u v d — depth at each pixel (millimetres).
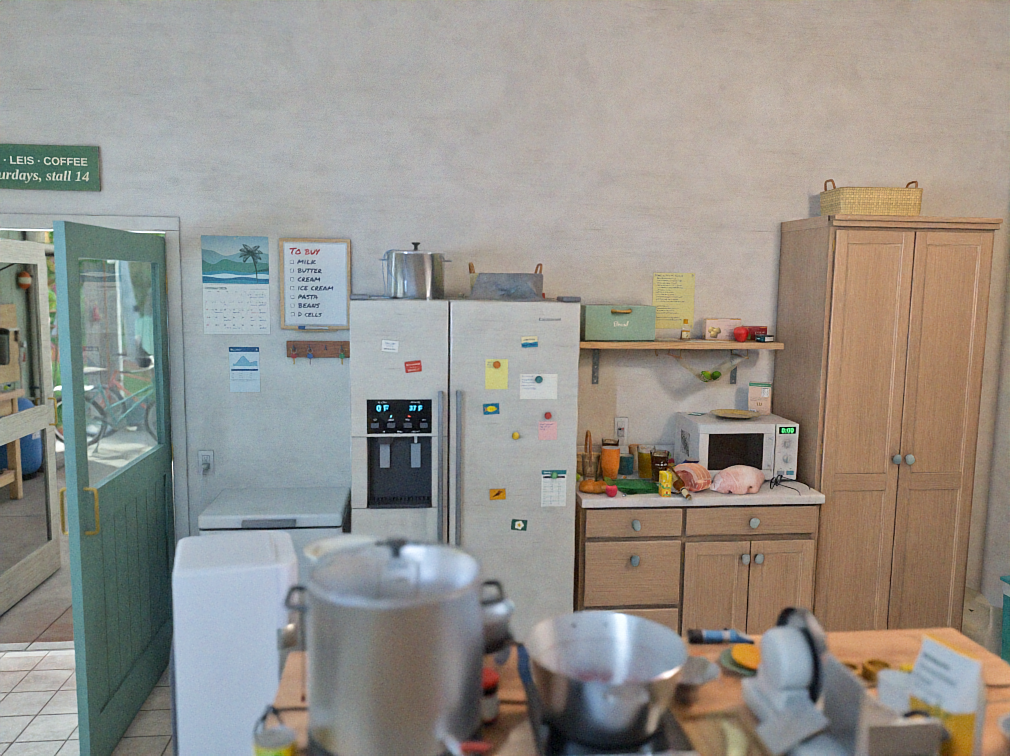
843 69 4001
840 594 3777
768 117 3988
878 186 4091
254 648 2189
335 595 1408
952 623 3851
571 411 3255
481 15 3782
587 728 1525
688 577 3558
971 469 3768
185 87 3677
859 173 4072
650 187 3964
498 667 1881
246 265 3796
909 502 3761
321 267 3826
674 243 4010
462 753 1393
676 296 4041
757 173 4015
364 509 3210
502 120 3849
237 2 3659
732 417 3808
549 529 3303
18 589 4520
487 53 3805
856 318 3627
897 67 4030
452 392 3193
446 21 3768
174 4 3631
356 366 3140
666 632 1707
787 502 3547
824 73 3993
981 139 4122
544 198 3913
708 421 3781
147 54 3643
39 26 3581
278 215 3787
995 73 4089
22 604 4507
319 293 3839
